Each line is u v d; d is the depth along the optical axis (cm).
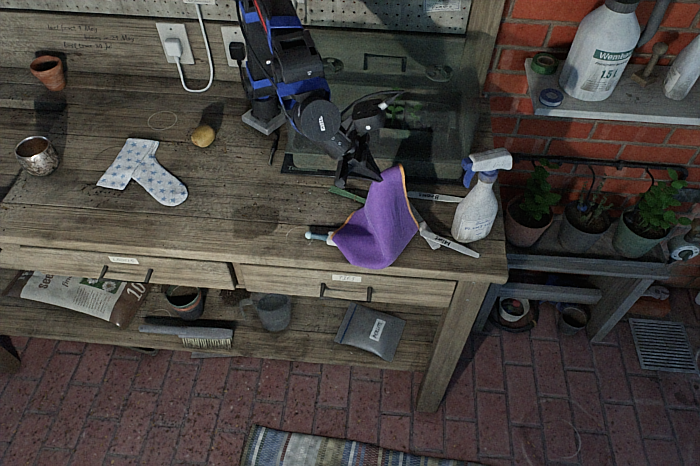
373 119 79.0
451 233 105.1
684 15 116.9
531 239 152.5
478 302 112.7
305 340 161.1
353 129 82.2
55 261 112.7
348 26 122.3
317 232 105.8
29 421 168.4
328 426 168.2
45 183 113.5
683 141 145.0
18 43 133.3
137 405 171.9
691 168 152.5
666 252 184.9
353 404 172.6
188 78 137.2
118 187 112.1
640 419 170.3
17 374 178.1
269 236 105.0
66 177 114.7
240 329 163.2
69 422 168.3
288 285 111.8
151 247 103.2
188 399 173.2
